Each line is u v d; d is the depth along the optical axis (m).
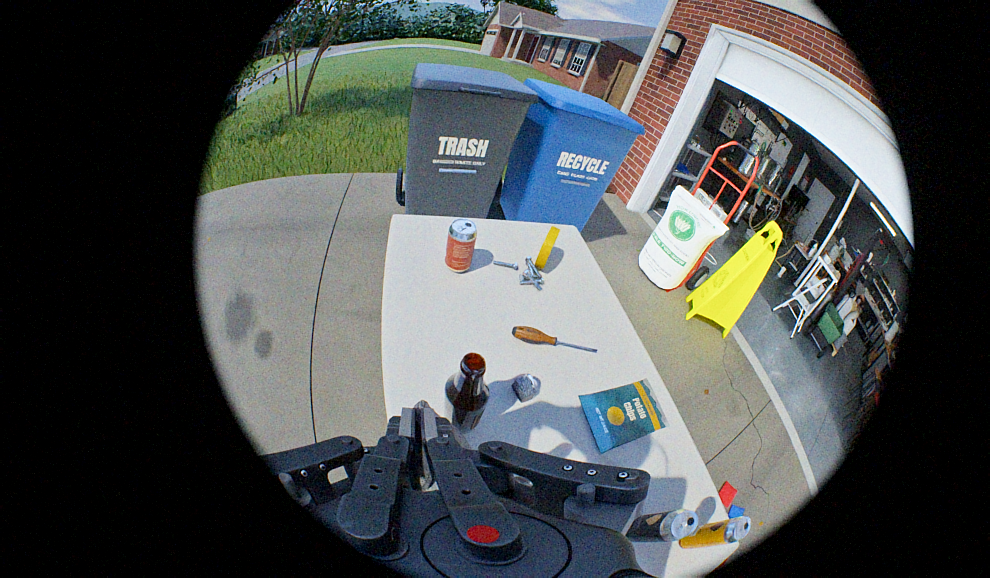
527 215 1.883
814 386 1.823
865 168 0.961
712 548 0.238
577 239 0.968
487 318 0.620
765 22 1.265
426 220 0.791
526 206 1.841
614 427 0.486
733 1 1.459
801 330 2.596
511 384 0.518
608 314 0.751
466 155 1.412
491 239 0.825
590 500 0.056
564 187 1.803
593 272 0.864
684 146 2.843
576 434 0.471
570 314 0.709
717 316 1.952
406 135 2.843
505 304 0.667
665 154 2.731
